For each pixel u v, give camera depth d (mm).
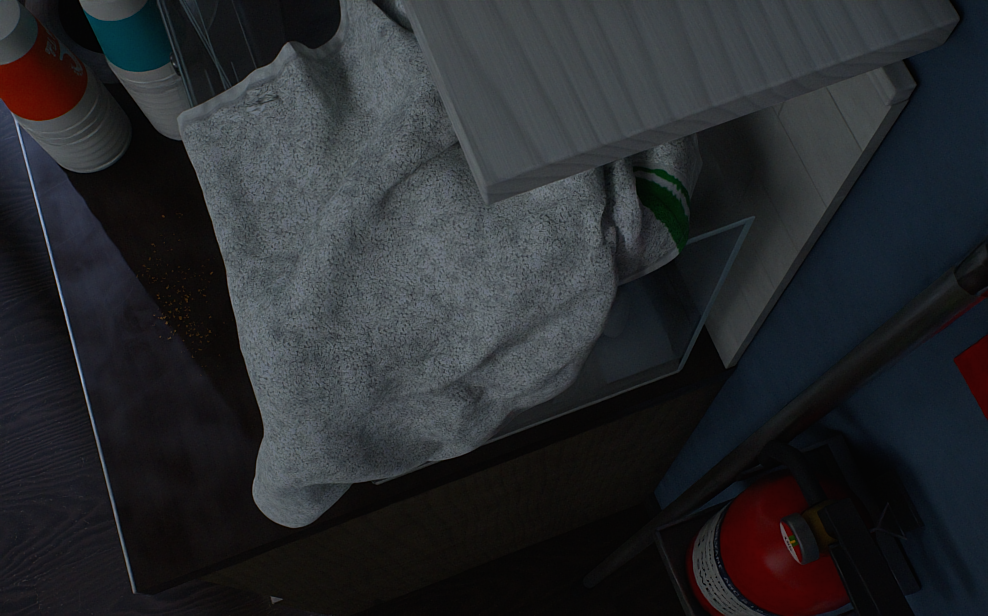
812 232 681
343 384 621
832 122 596
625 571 1812
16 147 2124
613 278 600
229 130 670
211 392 1004
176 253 1054
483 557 1727
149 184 1081
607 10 467
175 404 1001
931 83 510
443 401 676
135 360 1017
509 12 468
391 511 1046
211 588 1820
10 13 901
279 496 698
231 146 667
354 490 969
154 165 1089
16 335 1987
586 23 465
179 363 1015
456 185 602
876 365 590
